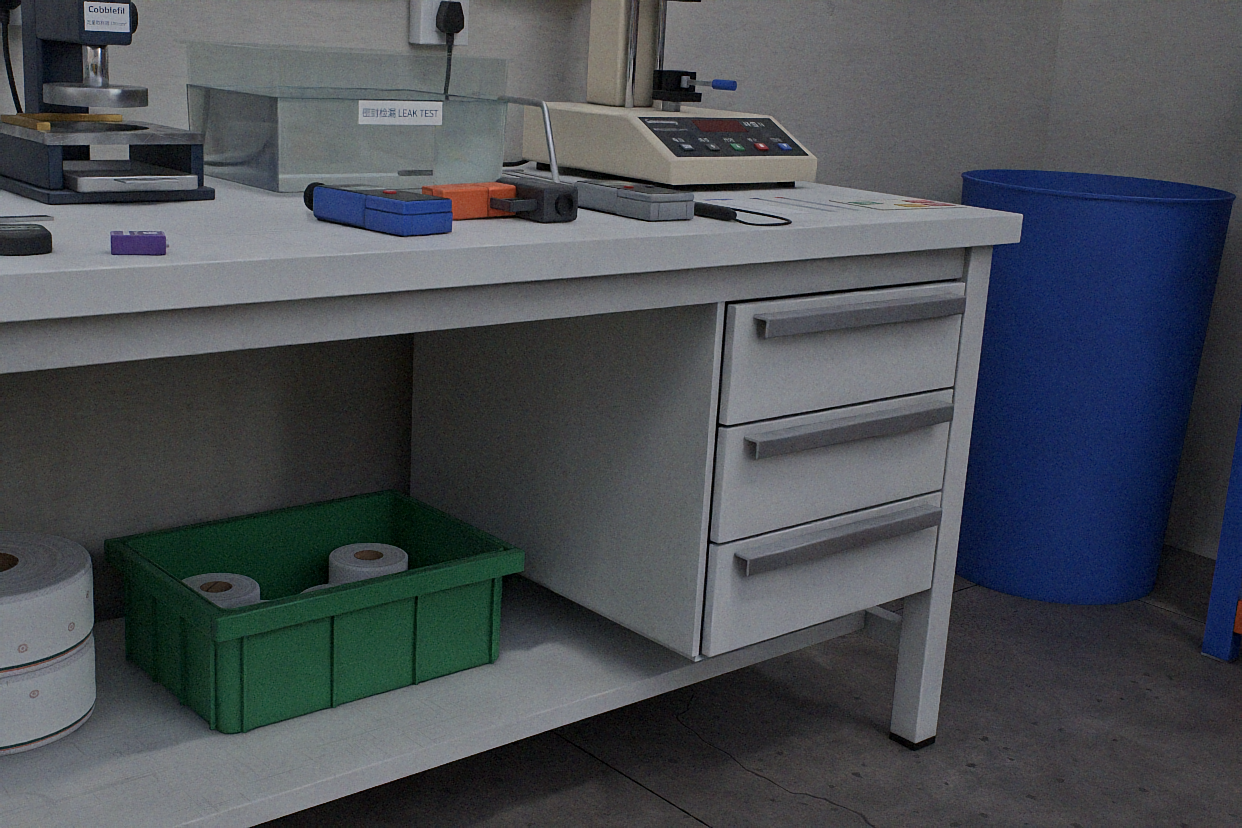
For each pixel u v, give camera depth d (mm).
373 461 2378
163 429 2131
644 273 1684
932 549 2151
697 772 2137
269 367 2220
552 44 2428
